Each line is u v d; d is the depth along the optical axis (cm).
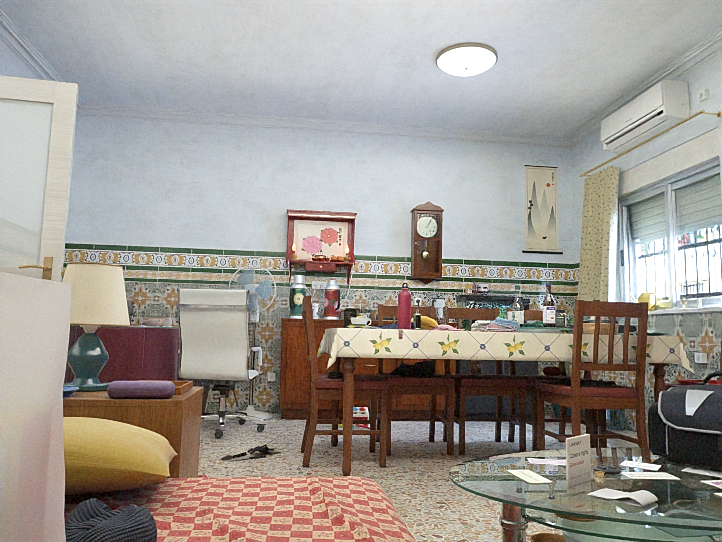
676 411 134.7
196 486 109.1
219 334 391.8
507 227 556.8
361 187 543.1
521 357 300.4
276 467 305.1
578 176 558.7
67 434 93.1
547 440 405.2
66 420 102.1
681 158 412.9
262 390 509.4
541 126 538.8
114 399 139.8
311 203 535.3
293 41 392.3
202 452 338.0
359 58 414.3
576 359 298.2
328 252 529.5
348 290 507.8
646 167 453.4
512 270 551.5
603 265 472.5
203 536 81.0
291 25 371.9
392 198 545.6
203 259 516.0
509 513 117.2
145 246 511.0
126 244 510.0
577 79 439.4
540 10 348.0
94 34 389.4
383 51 403.2
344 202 539.3
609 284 462.2
